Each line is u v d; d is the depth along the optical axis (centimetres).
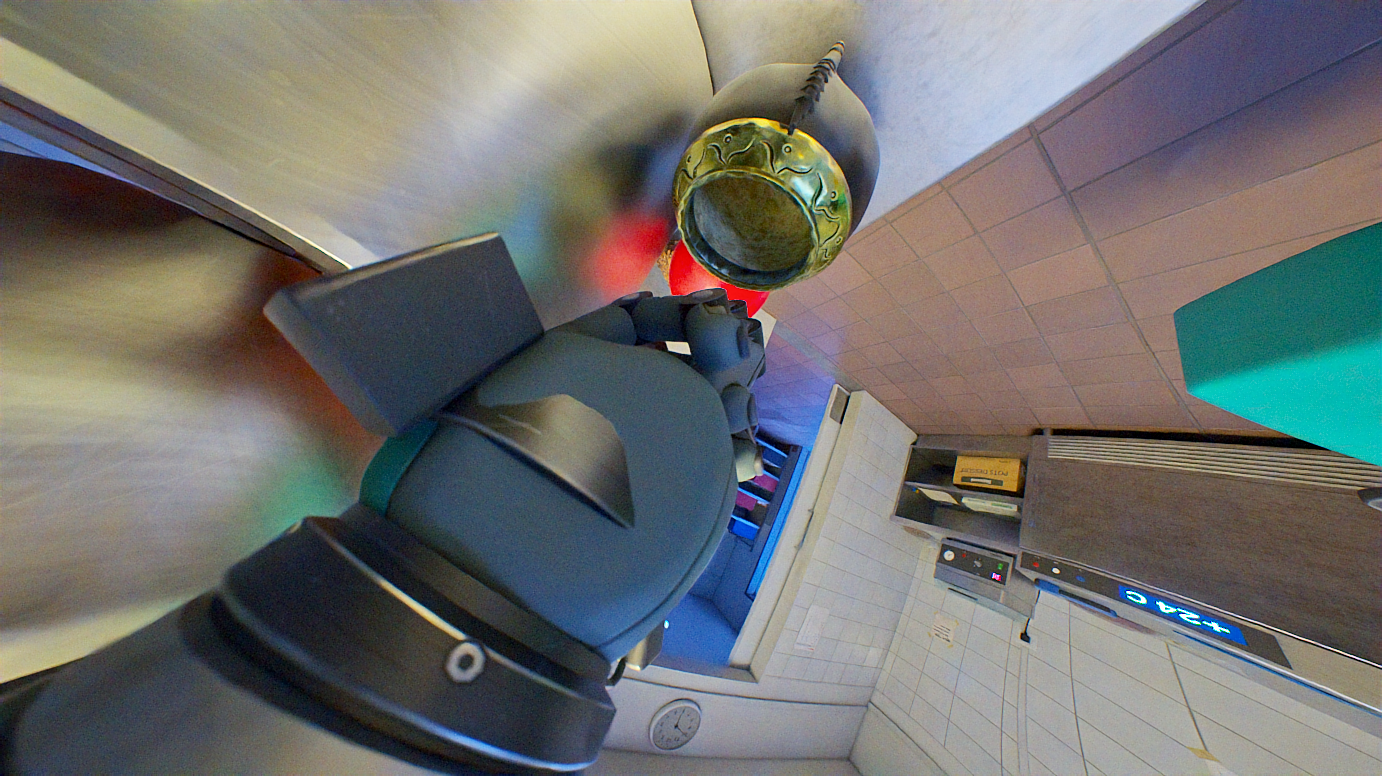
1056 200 62.1
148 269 6.8
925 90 10.8
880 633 190.2
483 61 6.6
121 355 6.2
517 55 7.1
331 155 5.1
